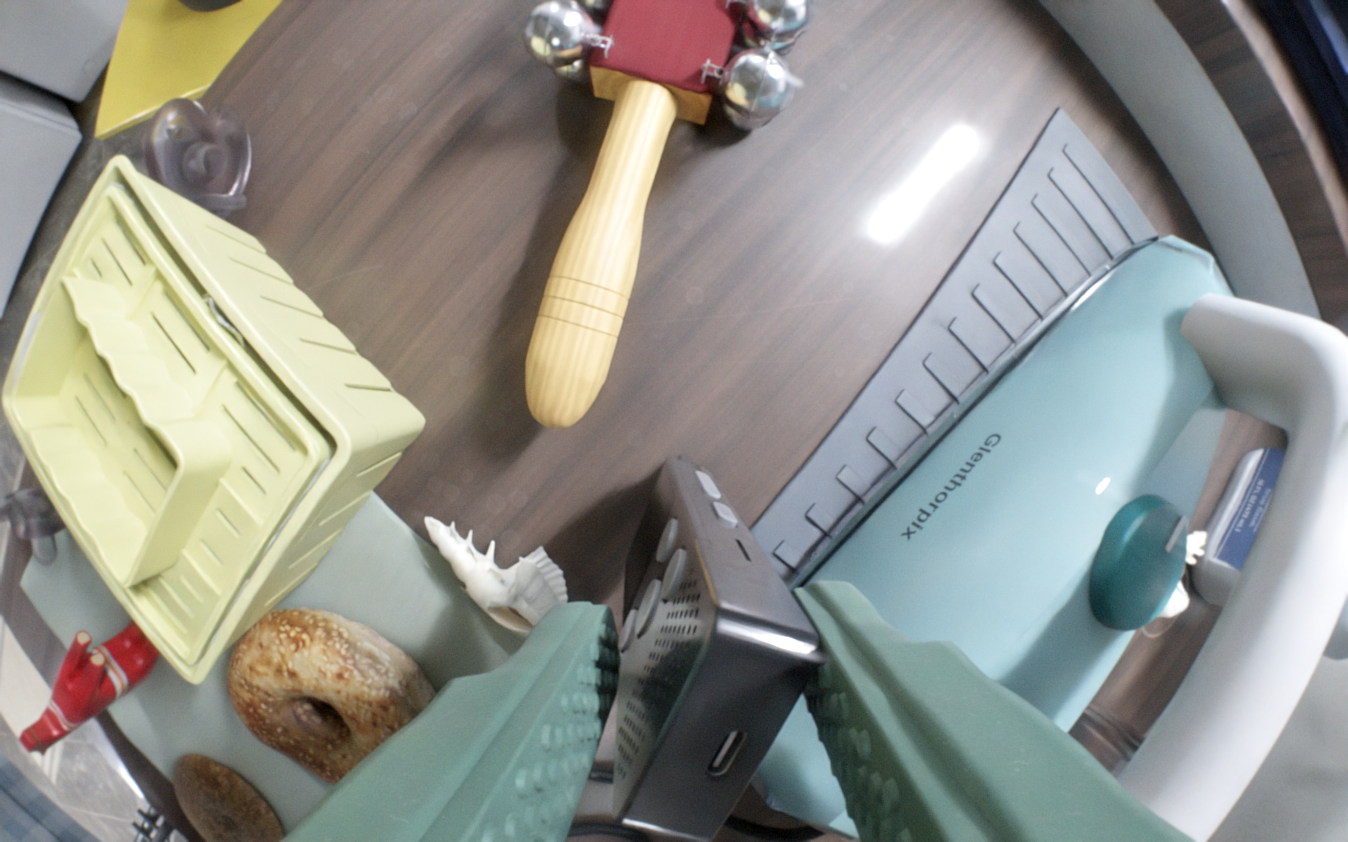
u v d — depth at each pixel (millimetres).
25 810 129
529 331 187
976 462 158
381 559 193
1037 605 121
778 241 186
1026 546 127
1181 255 151
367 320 184
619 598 199
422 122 176
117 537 101
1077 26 170
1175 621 214
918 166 184
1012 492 140
